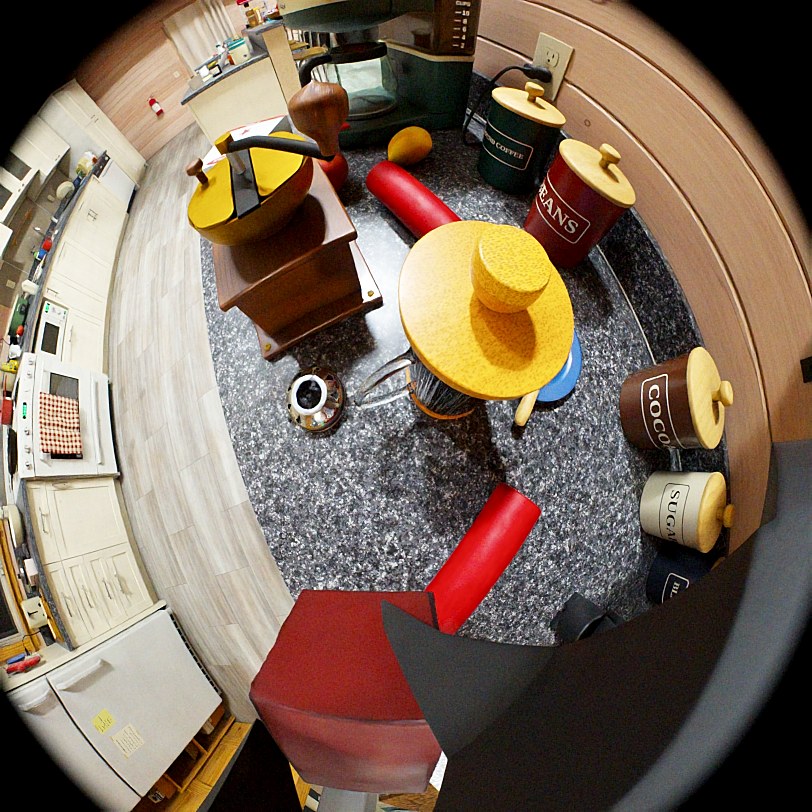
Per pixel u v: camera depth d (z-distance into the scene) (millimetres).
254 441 290
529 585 261
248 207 128
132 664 612
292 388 264
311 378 263
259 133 271
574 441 270
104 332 1334
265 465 288
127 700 419
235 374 298
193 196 136
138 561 1190
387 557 274
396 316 291
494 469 274
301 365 293
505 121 185
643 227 183
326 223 188
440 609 217
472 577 216
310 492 283
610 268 279
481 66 209
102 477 1083
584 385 274
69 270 794
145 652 749
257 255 190
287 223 188
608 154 121
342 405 281
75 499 792
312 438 287
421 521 275
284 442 288
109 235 1230
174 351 1302
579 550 260
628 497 259
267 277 189
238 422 293
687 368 149
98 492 1007
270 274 188
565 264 276
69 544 637
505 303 90
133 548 1194
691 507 160
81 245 871
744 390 114
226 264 192
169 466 1251
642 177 143
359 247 301
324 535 279
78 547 696
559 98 159
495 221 295
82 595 584
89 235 948
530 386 109
